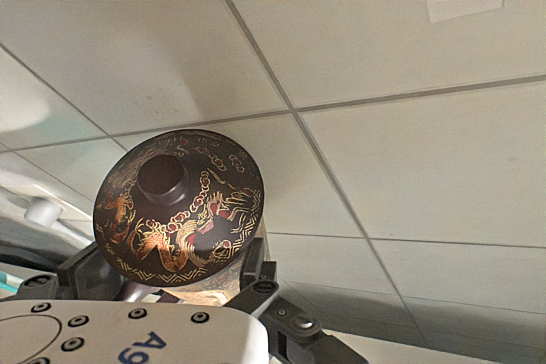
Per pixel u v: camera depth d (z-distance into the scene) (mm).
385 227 263
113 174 183
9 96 244
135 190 162
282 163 225
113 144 264
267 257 246
